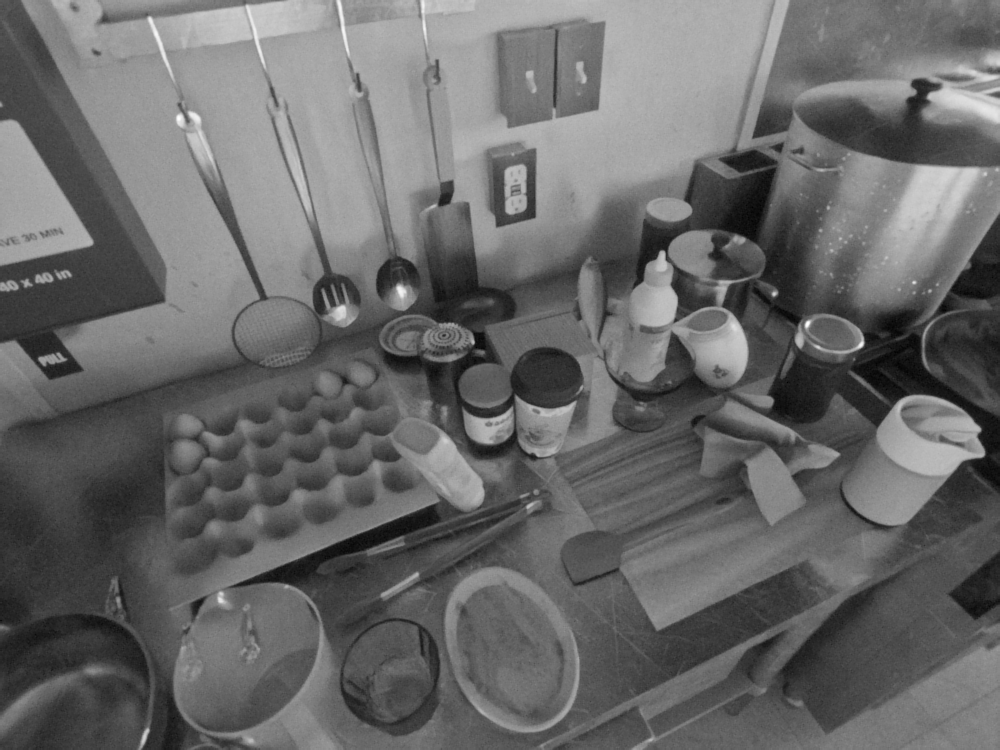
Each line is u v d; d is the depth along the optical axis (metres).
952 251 0.773
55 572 0.656
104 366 0.830
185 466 0.707
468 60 0.750
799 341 0.695
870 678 0.974
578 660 0.549
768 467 0.645
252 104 0.686
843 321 0.702
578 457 0.741
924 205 0.722
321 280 0.769
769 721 1.294
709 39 0.866
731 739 1.272
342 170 0.779
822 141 0.760
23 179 0.571
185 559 0.641
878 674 0.953
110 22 0.588
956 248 0.771
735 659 0.638
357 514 0.658
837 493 0.688
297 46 0.665
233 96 0.673
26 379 0.793
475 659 0.566
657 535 0.658
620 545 0.644
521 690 0.544
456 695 0.548
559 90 0.779
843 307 0.853
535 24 0.753
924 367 0.752
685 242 0.837
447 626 0.579
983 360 0.818
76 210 0.607
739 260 0.796
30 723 0.540
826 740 1.264
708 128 0.975
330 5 0.592
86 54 0.594
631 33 0.812
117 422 0.818
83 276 0.653
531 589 0.605
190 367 0.886
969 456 0.547
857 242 0.785
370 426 0.773
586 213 0.992
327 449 0.712
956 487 0.721
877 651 0.939
